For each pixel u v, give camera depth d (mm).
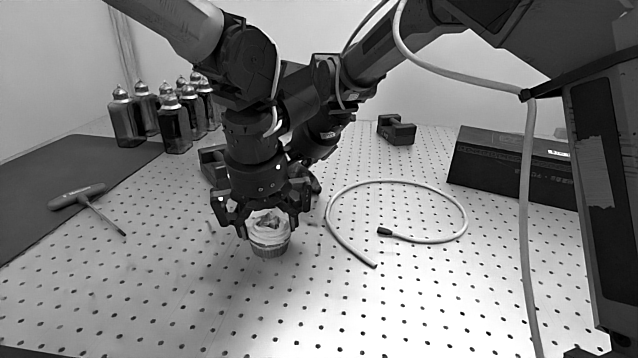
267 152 384
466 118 1047
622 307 157
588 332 414
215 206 444
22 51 774
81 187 659
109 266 481
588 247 168
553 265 518
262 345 382
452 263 513
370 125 1054
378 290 460
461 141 689
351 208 636
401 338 397
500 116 1030
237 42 297
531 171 656
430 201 669
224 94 349
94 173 710
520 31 174
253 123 355
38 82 819
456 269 502
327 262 505
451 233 579
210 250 519
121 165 746
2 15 725
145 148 830
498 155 670
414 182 721
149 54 1090
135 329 394
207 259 501
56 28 852
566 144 696
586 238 170
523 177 178
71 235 537
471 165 701
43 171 709
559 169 634
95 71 987
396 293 457
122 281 459
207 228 566
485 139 704
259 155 380
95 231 548
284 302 436
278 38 1012
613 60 146
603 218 160
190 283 459
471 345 392
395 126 891
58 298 429
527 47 175
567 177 634
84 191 613
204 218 591
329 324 410
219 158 690
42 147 813
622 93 146
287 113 383
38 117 828
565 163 626
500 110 1021
